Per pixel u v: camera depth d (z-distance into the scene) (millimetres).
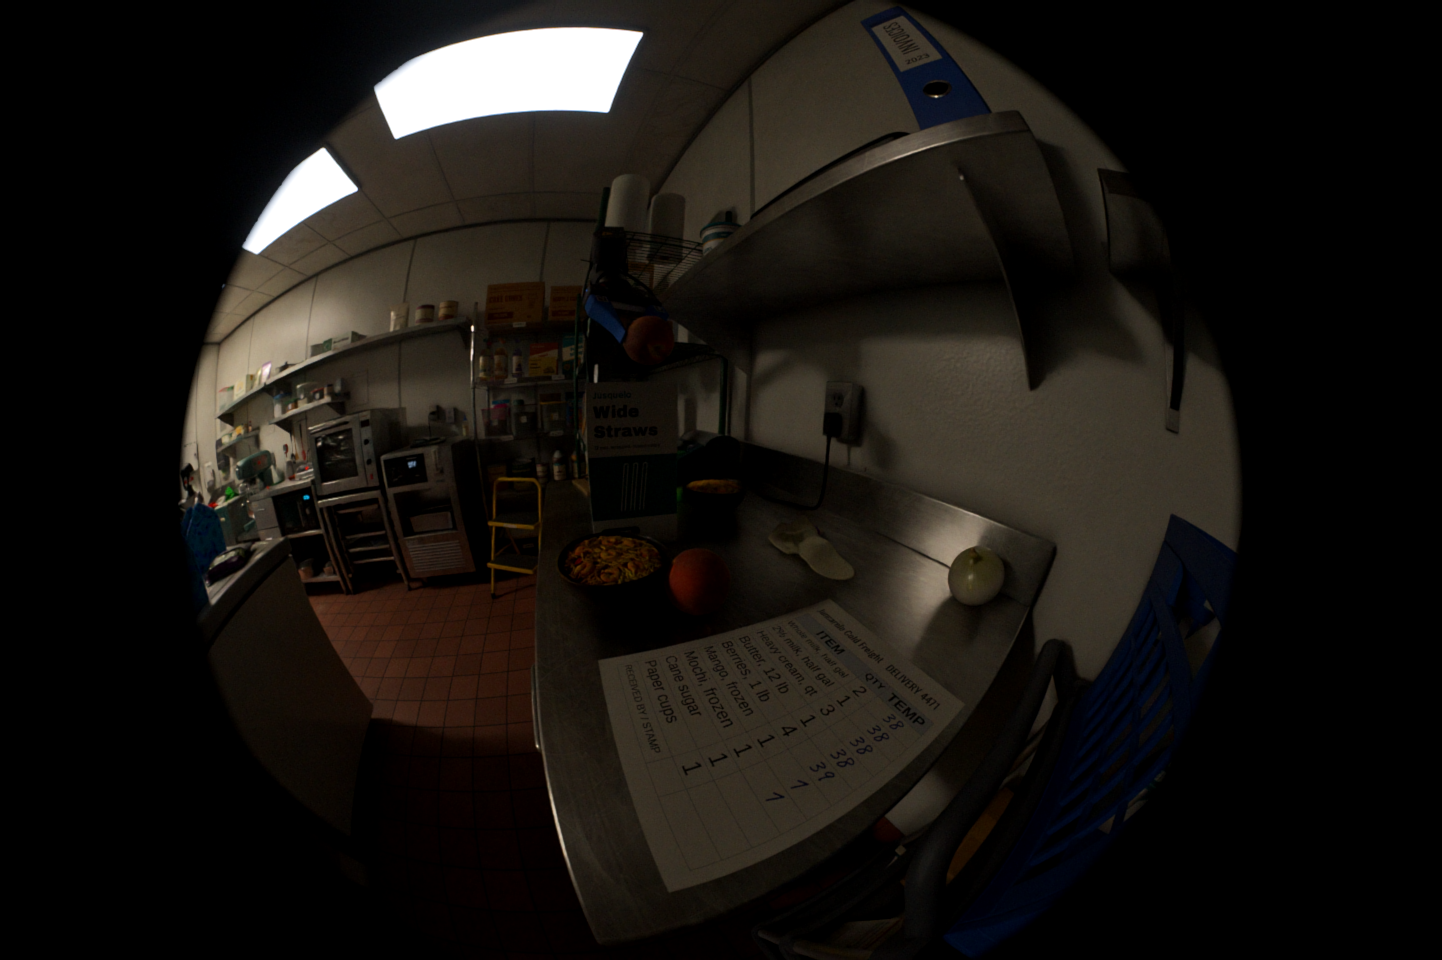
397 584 1471
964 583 298
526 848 406
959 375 376
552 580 368
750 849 101
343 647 782
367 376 1326
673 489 470
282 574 284
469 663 1078
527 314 1576
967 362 357
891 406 511
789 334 729
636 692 221
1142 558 117
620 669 243
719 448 834
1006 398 310
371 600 1224
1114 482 165
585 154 974
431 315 1375
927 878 52
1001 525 325
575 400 1820
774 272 461
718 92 575
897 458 518
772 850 100
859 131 315
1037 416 269
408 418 1641
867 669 241
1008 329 276
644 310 447
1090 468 201
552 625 287
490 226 1427
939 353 398
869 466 581
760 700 218
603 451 414
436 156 472
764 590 375
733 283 534
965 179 105
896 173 146
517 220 1508
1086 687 148
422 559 1442
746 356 881
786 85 366
